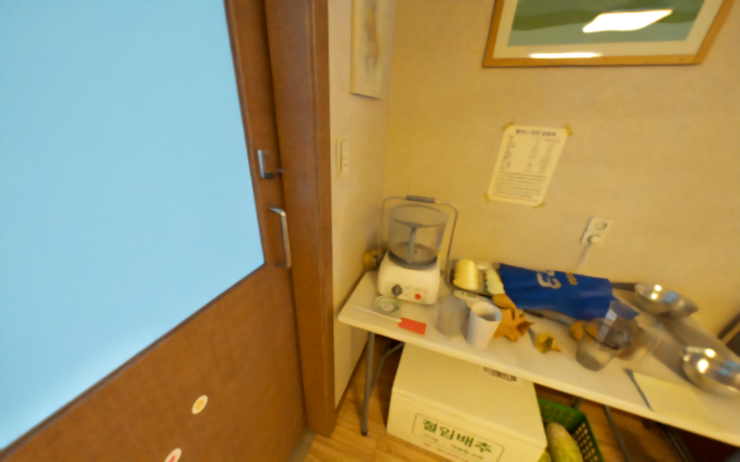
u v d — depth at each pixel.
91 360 0.379
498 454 0.983
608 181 0.950
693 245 0.938
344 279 0.983
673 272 0.992
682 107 0.811
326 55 0.563
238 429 0.717
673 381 0.688
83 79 0.318
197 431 0.577
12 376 0.308
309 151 0.613
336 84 0.651
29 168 0.291
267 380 0.810
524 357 0.739
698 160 0.846
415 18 0.954
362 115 0.849
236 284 0.624
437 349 0.769
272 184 0.660
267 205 0.657
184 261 0.489
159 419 0.484
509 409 0.983
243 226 0.614
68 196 0.325
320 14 0.516
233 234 0.590
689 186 0.879
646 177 0.908
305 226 0.710
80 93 0.318
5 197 0.279
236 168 0.563
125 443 0.433
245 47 0.509
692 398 0.635
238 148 0.558
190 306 0.519
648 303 0.902
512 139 0.999
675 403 0.628
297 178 0.656
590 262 1.079
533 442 0.899
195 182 0.480
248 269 0.658
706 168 0.847
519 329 0.826
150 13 0.369
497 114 0.985
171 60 0.405
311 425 1.159
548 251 1.119
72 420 0.358
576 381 0.677
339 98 0.680
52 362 0.339
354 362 1.383
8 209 0.282
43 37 0.283
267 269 0.706
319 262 0.750
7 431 0.313
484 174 1.084
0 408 0.304
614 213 0.982
